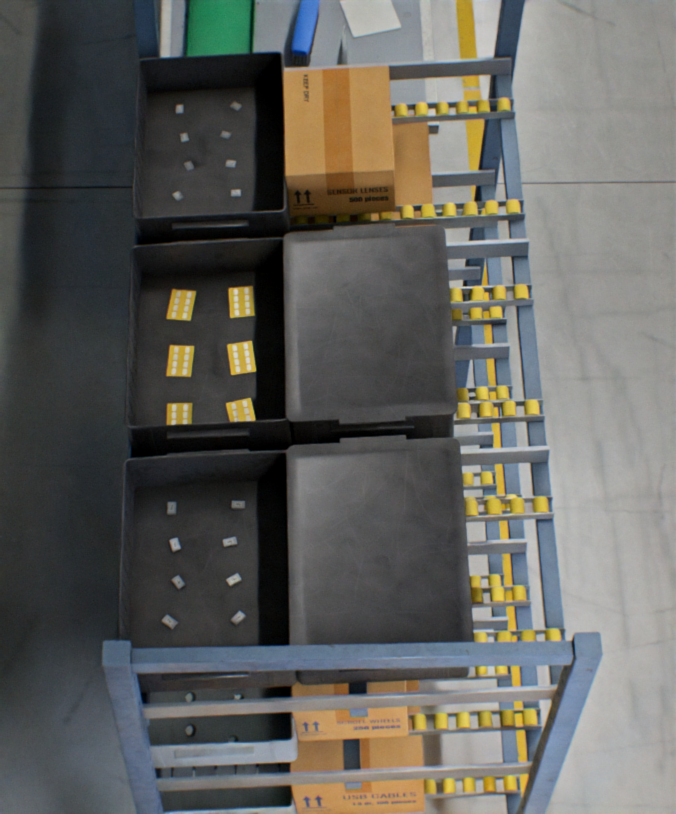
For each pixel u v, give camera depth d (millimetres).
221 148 3579
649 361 4852
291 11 4271
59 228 5016
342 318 3249
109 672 2756
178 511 3185
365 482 3083
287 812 3573
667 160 5191
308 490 3080
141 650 2761
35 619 4435
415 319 3241
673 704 4370
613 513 4622
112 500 4602
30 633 4416
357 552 3019
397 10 4282
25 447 4671
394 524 3041
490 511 3176
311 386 3181
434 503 3058
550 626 3087
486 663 2795
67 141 5166
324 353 3214
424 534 3030
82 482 4625
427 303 3257
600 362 4846
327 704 3007
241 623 3074
